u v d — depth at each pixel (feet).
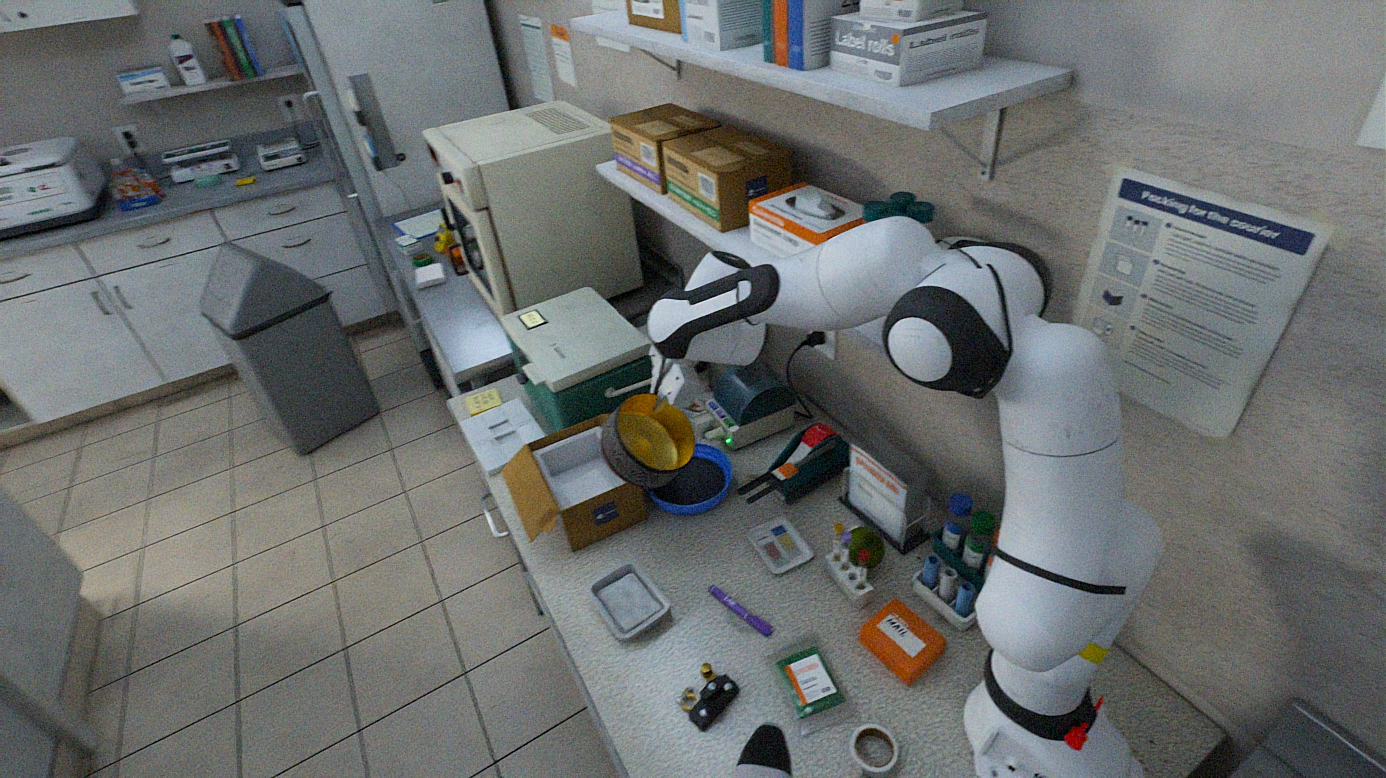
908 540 4.036
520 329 5.062
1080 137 2.677
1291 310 2.263
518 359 4.941
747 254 3.785
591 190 5.785
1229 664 2.939
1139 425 2.902
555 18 6.921
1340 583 2.440
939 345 2.094
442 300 6.719
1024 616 2.260
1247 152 2.217
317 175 10.336
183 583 7.845
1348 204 2.044
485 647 6.863
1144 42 2.362
